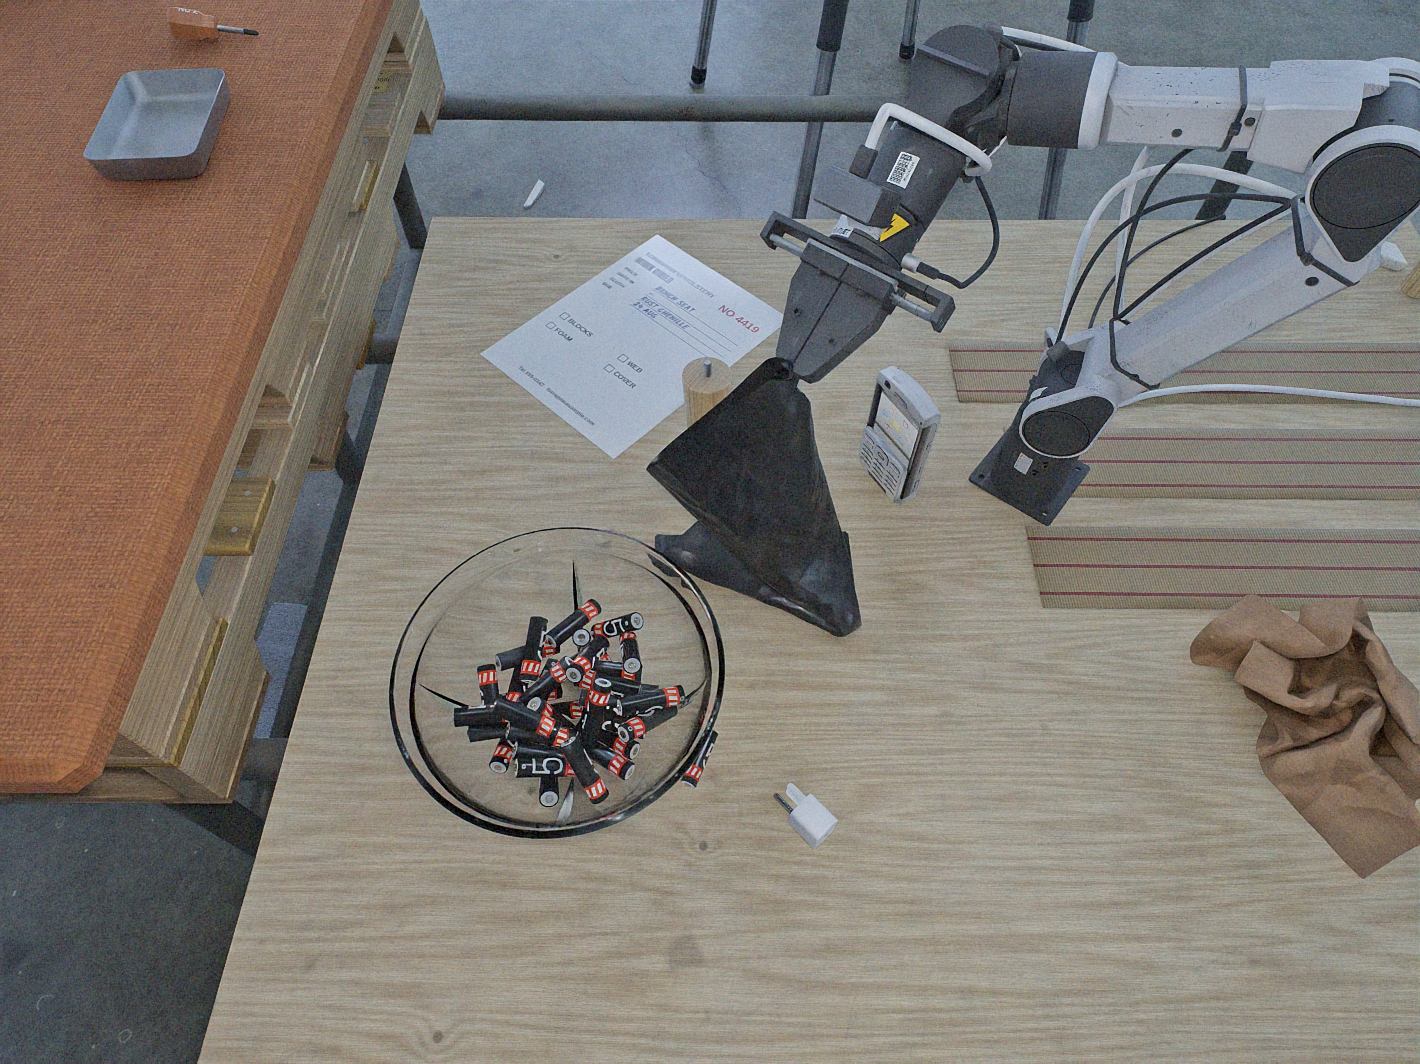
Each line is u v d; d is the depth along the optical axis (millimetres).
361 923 678
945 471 913
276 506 949
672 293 1057
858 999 650
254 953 667
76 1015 1300
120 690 645
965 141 571
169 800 859
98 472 727
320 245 1059
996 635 811
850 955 666
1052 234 1115
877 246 619
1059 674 790
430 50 1459
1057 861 703
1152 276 1073
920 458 828
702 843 710
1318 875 697
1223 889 692
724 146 2449
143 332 814
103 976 1327
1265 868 700
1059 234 1115
